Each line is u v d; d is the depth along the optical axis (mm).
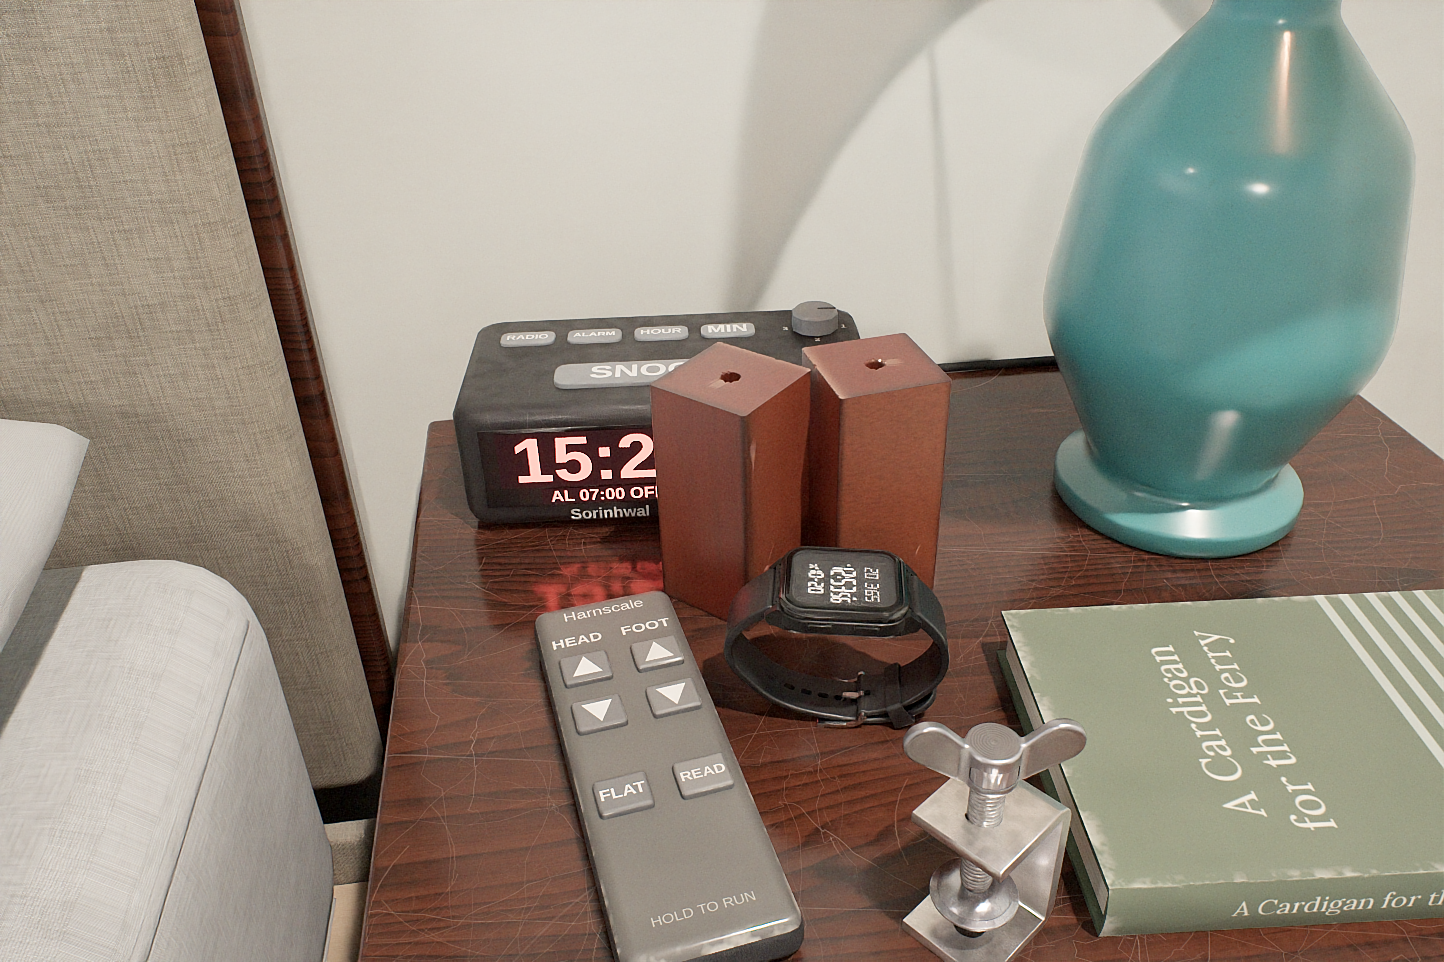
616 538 533
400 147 576
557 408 507
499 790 406
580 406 508
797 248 636
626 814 374
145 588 513
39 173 503
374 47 551
